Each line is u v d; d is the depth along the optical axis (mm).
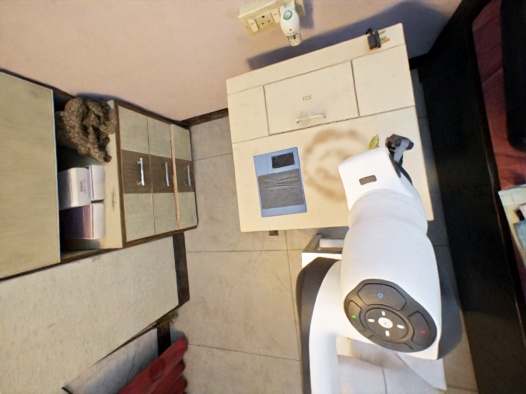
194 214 1414
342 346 771
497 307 705
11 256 733
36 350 763
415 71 1055
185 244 1483
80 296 894
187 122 1421
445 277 232
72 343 854
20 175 776
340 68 640
